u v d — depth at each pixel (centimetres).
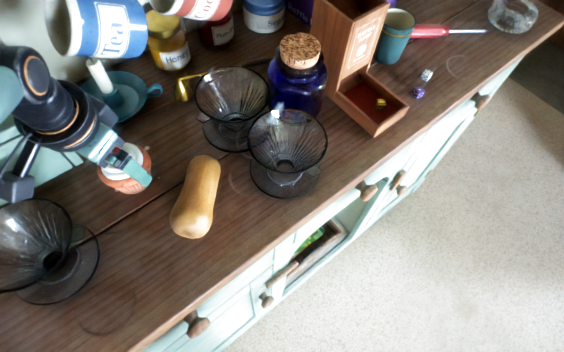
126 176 49.9
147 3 63.3
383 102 64.3
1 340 43.9
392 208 155.0
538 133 181.2
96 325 45.4
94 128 36.7
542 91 196.3
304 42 53.7
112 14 41.9
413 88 69.7
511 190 163.3
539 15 83.9
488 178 165.8
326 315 131.4
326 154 60.8
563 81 201.2
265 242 52.4
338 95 64.3
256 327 127.8
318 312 131.7
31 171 51.4
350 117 65.1
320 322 130.0
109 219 52.6
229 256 51.0
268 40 73.9
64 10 44.2
